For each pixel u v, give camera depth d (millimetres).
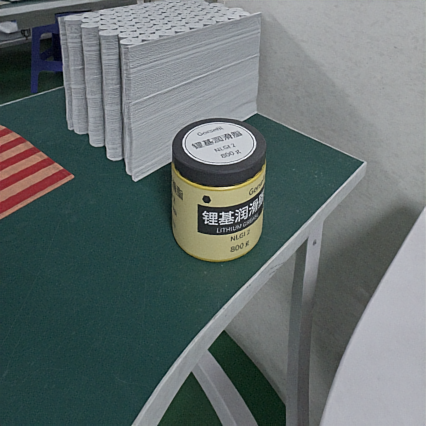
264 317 895
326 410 289
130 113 533
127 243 454
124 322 369
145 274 416
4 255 436
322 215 525
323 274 753
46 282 406
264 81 765
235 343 1065
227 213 415
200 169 404
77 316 374
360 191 664
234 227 423
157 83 556
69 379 337
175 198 440
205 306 384
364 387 300
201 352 365
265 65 755
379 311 346
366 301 697
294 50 702
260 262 436
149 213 501
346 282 714
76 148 632
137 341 355
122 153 610
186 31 579
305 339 645
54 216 490
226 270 424
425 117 569
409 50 567
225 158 423
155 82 552
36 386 337
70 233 465
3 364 352
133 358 344
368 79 617
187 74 598
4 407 332
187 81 598
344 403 292
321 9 650
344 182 573
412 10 554
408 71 573
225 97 678
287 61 717
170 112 584
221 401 815
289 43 707
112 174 573
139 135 549
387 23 581
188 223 428
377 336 328
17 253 438
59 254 436
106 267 422
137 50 516
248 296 414
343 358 313
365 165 620
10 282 408
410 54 567
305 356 657
